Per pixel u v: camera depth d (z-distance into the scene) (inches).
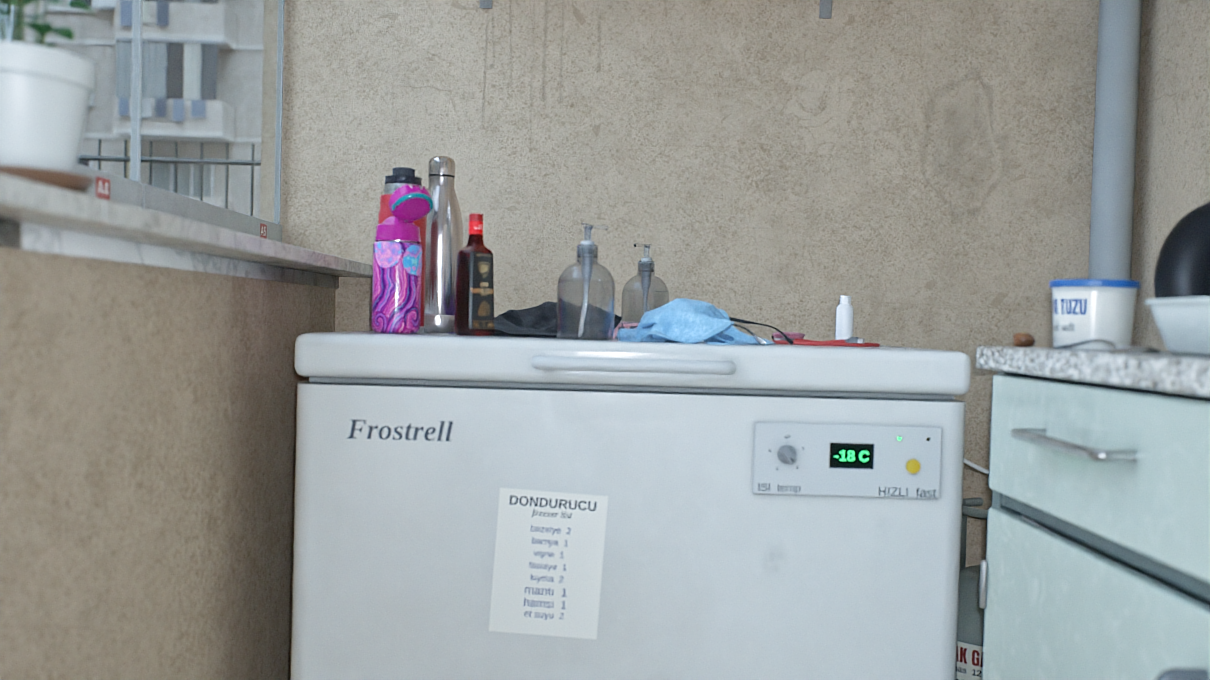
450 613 62.00
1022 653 52.71
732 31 87.04
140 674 52.05
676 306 66.14
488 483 61.84
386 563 61.91
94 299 46.26
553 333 70.85
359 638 62.00
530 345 61.52
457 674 62.09
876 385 61.67
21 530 40.99
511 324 71.11
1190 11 79.31
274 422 72.01
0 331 39.18
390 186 70.54
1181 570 38.66
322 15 86.79
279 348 72.65
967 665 76.51
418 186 66.21
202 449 59.21
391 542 61.88
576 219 87.31
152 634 53.30
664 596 62.06
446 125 87.06
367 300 87.35
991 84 87.27
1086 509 46.21
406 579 61.94
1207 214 51.39
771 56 87.10
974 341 87.76
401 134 87.05
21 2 38.33
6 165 35.90
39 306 41.81
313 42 86.83
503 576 61.95
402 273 67.01
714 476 61.92
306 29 86.81
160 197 62.92
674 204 87.33
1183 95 79.91
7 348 39.67
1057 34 87.22
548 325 72.35
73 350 44.57
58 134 37.30
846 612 62.15
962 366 61.62
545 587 61.98
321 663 62.02
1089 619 45.66
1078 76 87.31
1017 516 55.11
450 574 61.95
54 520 43.43
